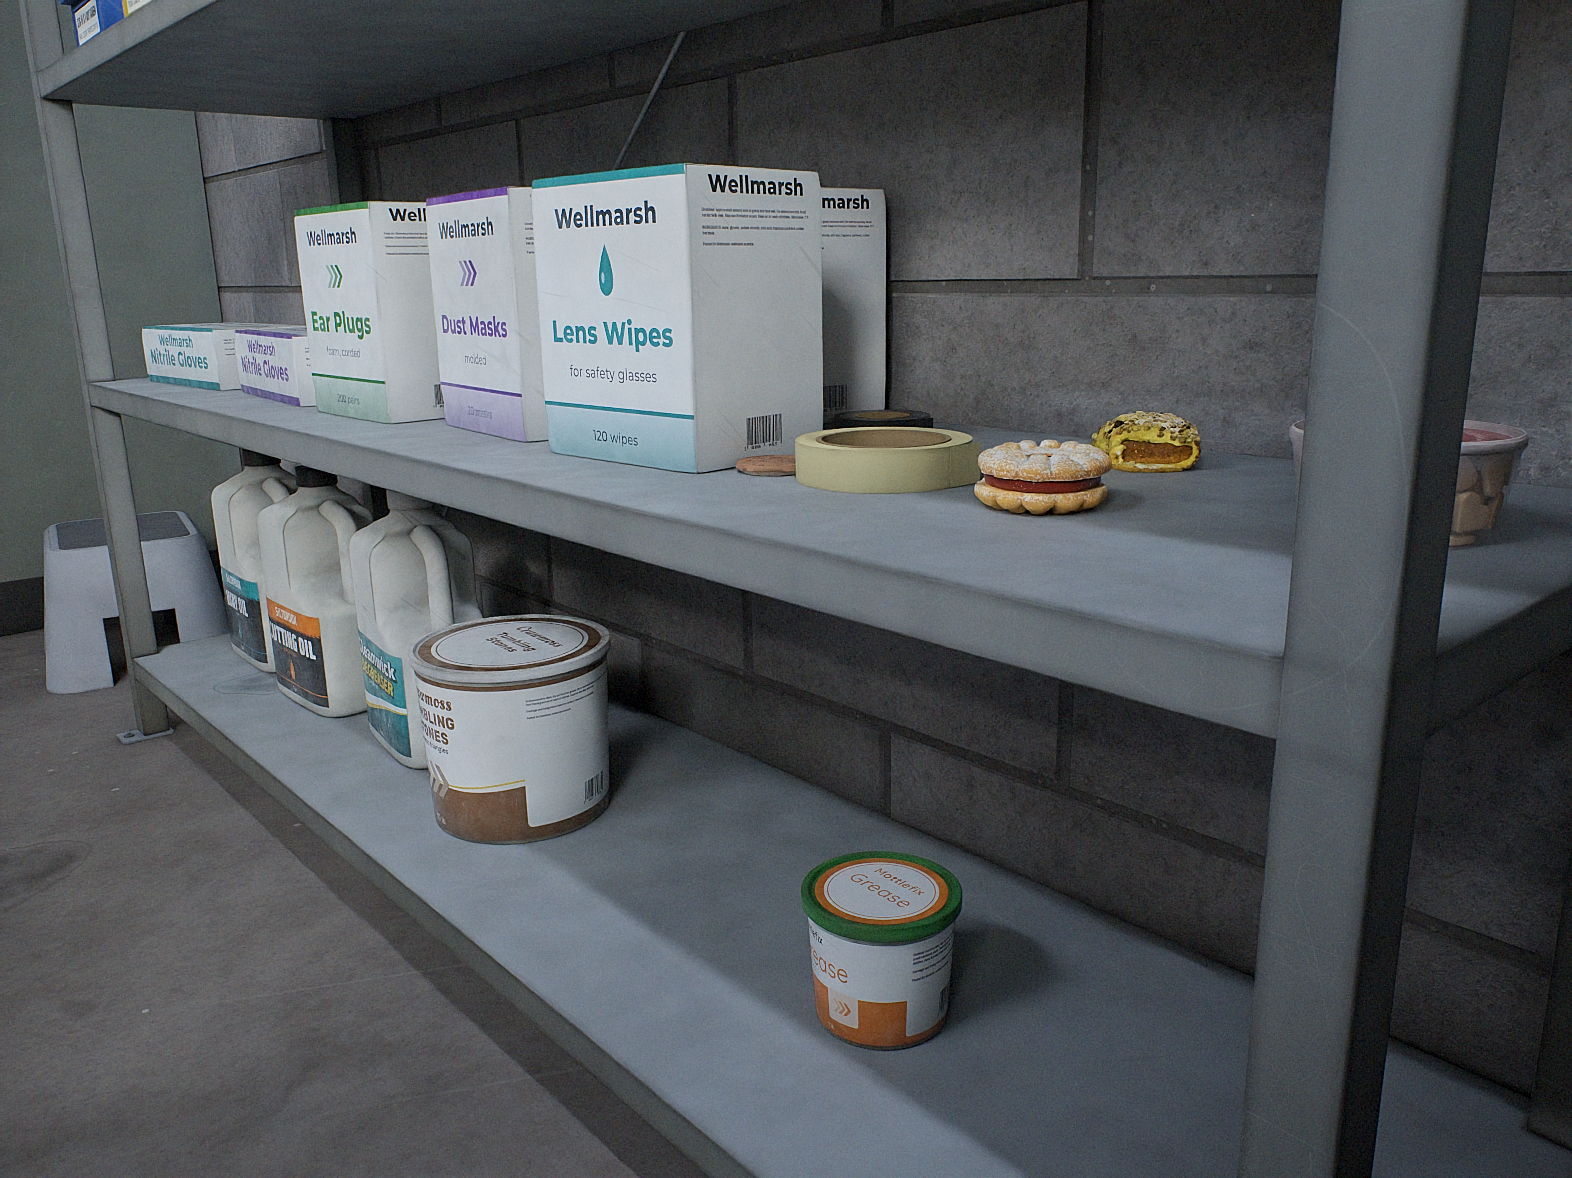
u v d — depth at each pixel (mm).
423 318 1073
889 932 772
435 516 1295
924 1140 723
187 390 1448
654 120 1247
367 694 1360
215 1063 998
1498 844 749
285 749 1344
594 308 811
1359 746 380
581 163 1360
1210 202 814
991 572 512
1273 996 419
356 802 1205
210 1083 974
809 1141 724
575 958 922
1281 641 412
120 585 1655
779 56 1099
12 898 1274
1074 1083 770
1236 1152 708
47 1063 1003
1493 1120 730
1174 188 831
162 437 2349
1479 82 334
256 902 1256
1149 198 846
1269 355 801
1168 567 515
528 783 1094
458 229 965
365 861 1104
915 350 1035
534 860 1078
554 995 876
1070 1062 791
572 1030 843
